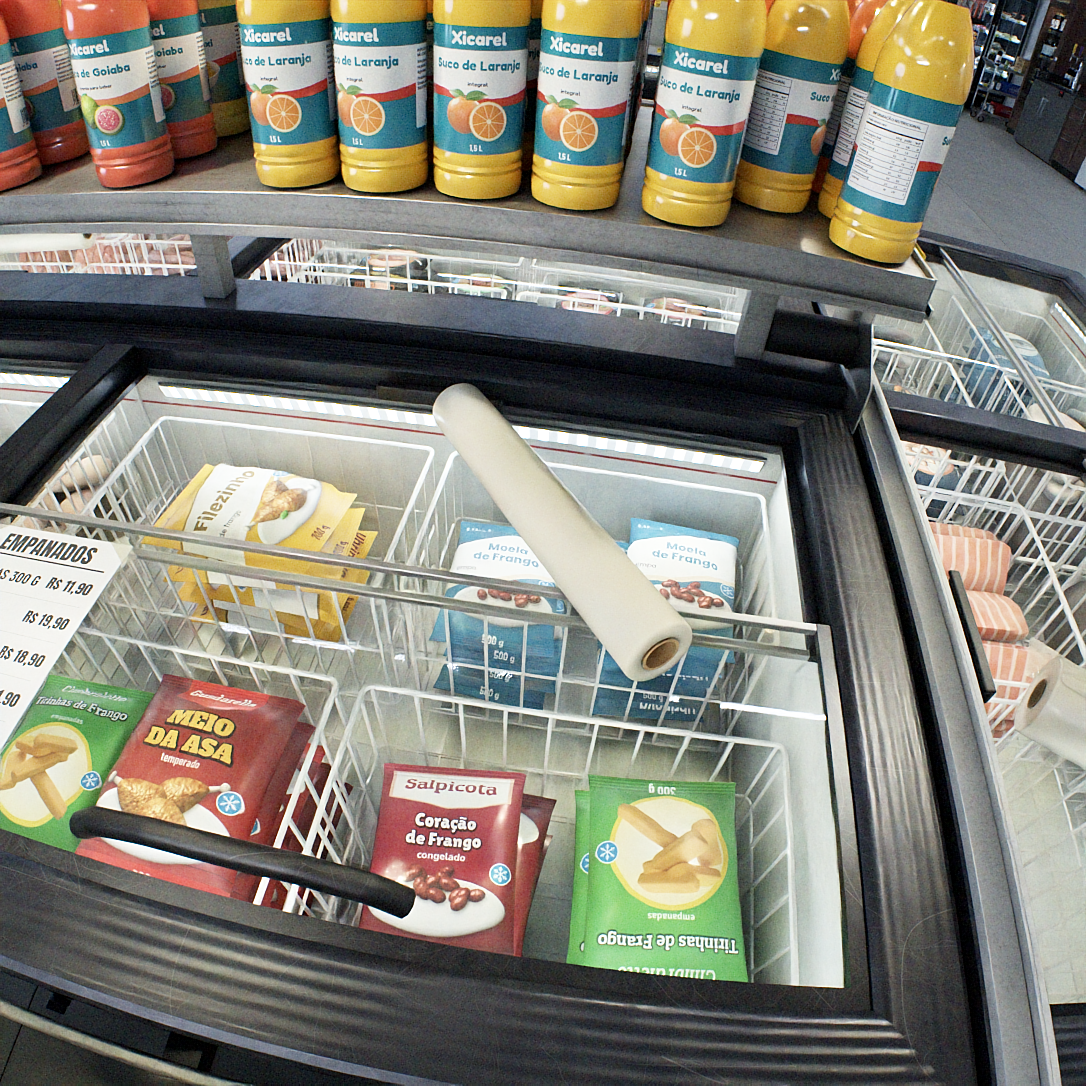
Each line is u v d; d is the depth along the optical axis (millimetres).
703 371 997
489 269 1850
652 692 950
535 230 633
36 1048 944
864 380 921
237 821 659
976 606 1006
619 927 650
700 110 555
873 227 611
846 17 561
